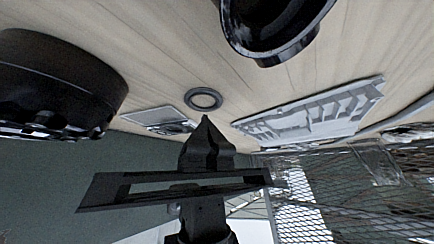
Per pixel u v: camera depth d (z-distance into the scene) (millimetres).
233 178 558
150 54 94
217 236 72
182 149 122
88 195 56
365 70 112
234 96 151
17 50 66
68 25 75
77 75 81
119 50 91
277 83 128
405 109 183
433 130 245
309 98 147
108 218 213
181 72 112
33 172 173
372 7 68
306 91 142
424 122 249
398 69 111
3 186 154
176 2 65
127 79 120
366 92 122
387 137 297
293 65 106
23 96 61
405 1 65
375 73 116
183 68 108
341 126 192
